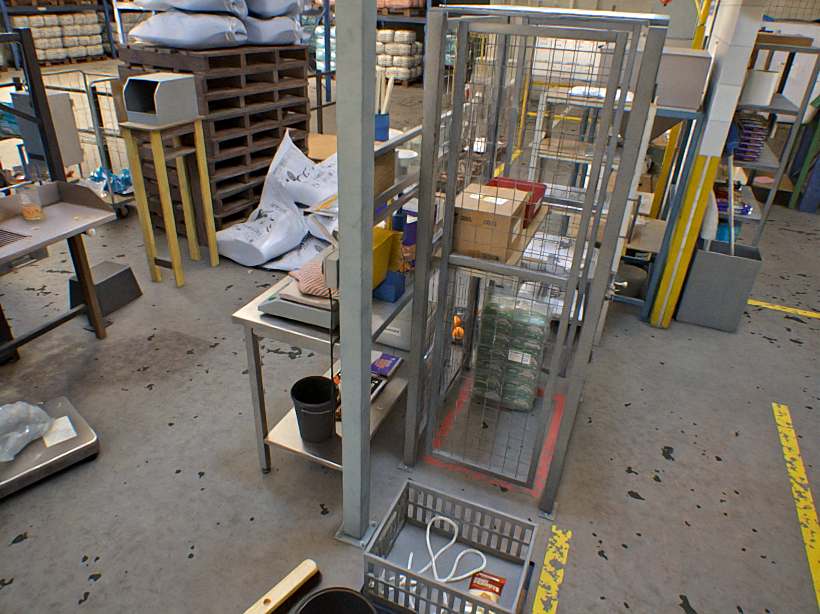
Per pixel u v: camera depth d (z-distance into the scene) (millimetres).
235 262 4550
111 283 3761
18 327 3586
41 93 2929
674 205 3573
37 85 2899
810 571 2236
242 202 4819
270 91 4735
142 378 3179
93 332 3571
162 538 2267
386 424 2926
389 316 2216
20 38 2772
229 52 4157
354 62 1416
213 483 2532
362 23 1365
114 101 4948
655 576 2200
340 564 2200
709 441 2900
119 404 2975
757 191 6923
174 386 3128
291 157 4865
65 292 4011
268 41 4468
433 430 2521
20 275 4212
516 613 1906
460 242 2132
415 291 2215
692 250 3579
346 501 2214
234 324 3723
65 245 4717
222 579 2121
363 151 1524
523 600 1948
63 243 4751
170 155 3862
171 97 3666
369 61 1439
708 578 2198
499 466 2695
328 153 6945
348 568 2186
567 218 3884
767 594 2142
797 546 2341
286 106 4875
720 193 4068
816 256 5158
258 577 2136
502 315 2829
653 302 3999
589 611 2064
